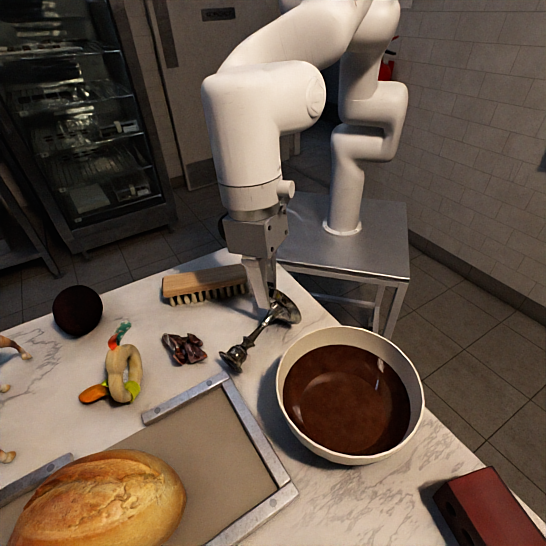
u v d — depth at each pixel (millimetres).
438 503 322
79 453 374
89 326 483
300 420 387
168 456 368
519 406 1313
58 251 2217
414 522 317
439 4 1478
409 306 1742
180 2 2069
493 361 1472
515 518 277
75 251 2010
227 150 329
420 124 1772
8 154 2071
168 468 322
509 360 1474
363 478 347
